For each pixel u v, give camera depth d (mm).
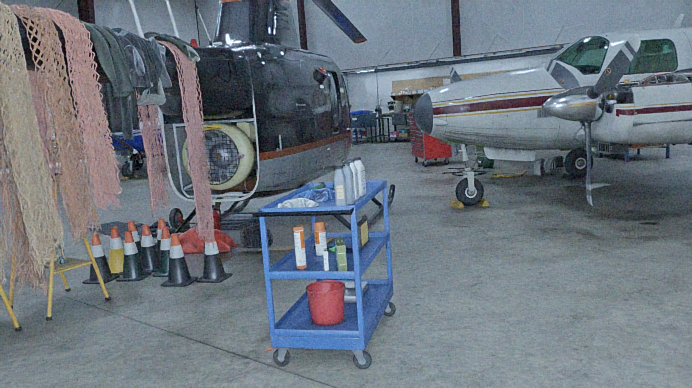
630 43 5076
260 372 3351
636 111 5483
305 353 3561
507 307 4064
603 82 5541
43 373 3555
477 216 7075
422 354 3428
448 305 4186
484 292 4400
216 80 5073
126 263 5436
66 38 3455
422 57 19339
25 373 3574
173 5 25500
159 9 25033
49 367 3635
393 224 6979
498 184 9332
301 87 6109
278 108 5638
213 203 9560
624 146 5875
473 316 3947
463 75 18178
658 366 3077
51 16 3459
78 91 3522
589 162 5896
